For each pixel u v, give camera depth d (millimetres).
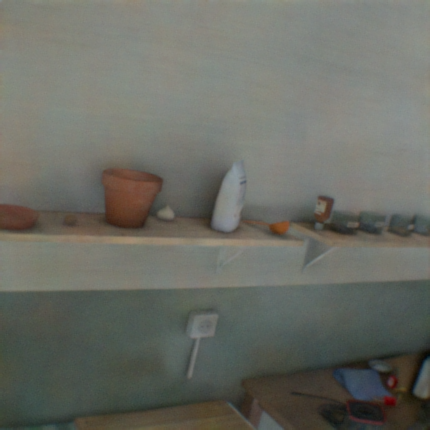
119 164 1551
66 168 1481
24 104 1373
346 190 1987
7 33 1294
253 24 1605
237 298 1905
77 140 1471
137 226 1470
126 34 1439
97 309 1661
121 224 1451
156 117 1558
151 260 1697
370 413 1634
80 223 1425
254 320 1974
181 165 1644
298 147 1825
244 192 1640
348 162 1950
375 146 1989
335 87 1821
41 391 1656
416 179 2151
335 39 1760
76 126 1458
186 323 1836
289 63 1707
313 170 1886
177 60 1532
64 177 1486
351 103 1874
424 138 2103
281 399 1923
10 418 1632
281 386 2016
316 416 1844
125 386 1800
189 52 1541
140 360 1795
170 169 1631
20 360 1590
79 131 1466
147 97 1526
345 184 1976
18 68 1336
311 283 2050
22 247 1490
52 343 1624
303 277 2021
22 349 1583
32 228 1309
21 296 1532
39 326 1587
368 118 1932
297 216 1916
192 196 1695
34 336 1589
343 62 1804
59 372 1666
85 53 1405
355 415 1607
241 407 2039
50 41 1352
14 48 1315
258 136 1738
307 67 1743
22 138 1399
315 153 1867
